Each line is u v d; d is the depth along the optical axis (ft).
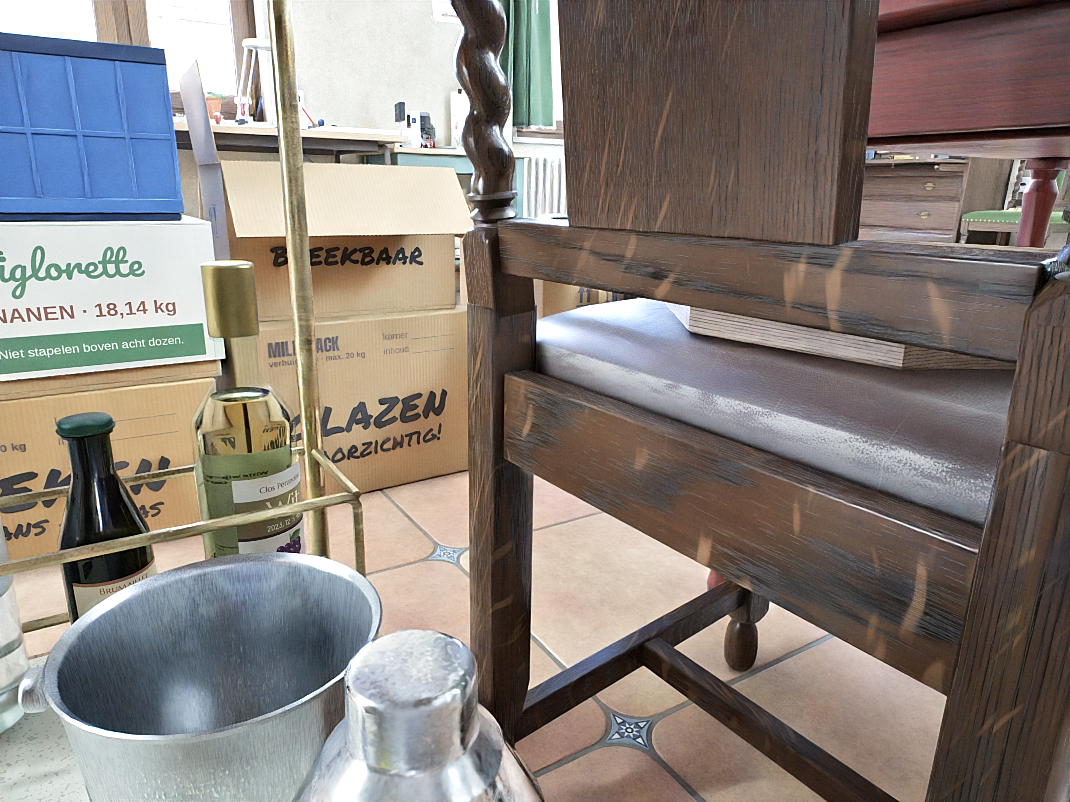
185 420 3.699
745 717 2.035
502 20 1.458
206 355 3.686
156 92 3.353
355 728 0.747
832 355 1.235
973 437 0.984
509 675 1.913
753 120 0.987
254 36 10.834
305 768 1.130
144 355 3.530
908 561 0.939
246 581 1.486
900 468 1.033
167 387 3.617
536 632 3.082
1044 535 0.780
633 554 3.755
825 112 0.902
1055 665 0.791
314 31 10.854
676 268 1.166
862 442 1.074
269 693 1.536
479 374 1.689
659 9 1.067
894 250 0.878
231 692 1.513
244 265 1.648
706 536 1.222
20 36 3.061
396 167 4.163
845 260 0.927
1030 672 0.813
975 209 13.874
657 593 3.395
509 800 0.784
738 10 0.964
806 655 2.960
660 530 1.312
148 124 3.370
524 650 1.923
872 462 1.066
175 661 1.435
